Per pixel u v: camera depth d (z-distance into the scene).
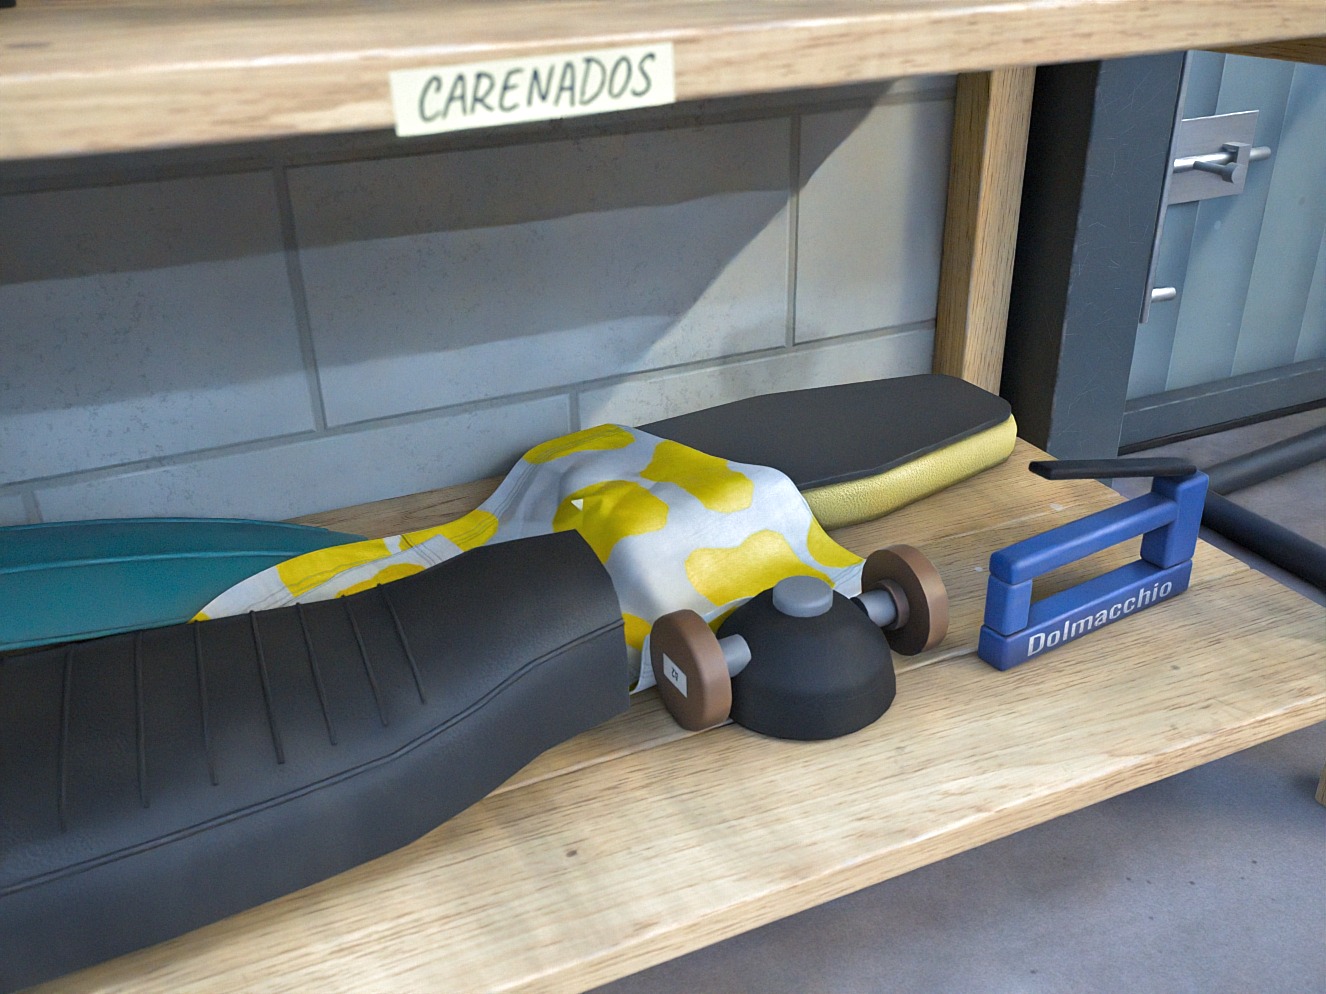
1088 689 0.703
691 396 1.028
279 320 0.861
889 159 1.013
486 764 0.580
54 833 0.505
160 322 0.829
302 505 0.925
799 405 0.974
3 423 0.815
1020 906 0.741
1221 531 1.137
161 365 0.841
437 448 0.951
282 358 0.873
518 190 0.894
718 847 0.594
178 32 0.402
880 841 0.596
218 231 0.821
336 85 0.348
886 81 0.982
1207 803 0.819
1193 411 1.325
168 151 0.789
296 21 0.430
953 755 0.653
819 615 0.672
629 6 0.456
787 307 1.031
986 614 0.715
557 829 0.608
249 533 0.804
